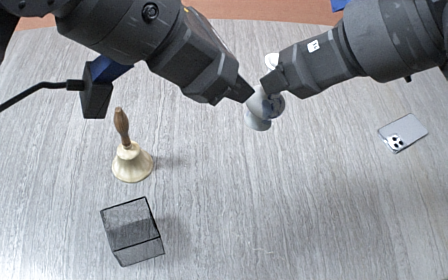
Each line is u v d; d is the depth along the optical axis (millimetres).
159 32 262
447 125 799
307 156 714
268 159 706
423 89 882
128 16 240
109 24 237
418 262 563
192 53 291
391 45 258
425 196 659
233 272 557
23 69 855
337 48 303
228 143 726
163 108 779
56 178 650
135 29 250
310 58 327
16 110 759
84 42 253
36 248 554
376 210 638
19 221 583
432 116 815
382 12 254
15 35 962
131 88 815
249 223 616
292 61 325
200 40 288
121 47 260
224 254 577
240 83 359
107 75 310
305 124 769
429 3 223
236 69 316
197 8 986
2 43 243
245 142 730
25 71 849
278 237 600
